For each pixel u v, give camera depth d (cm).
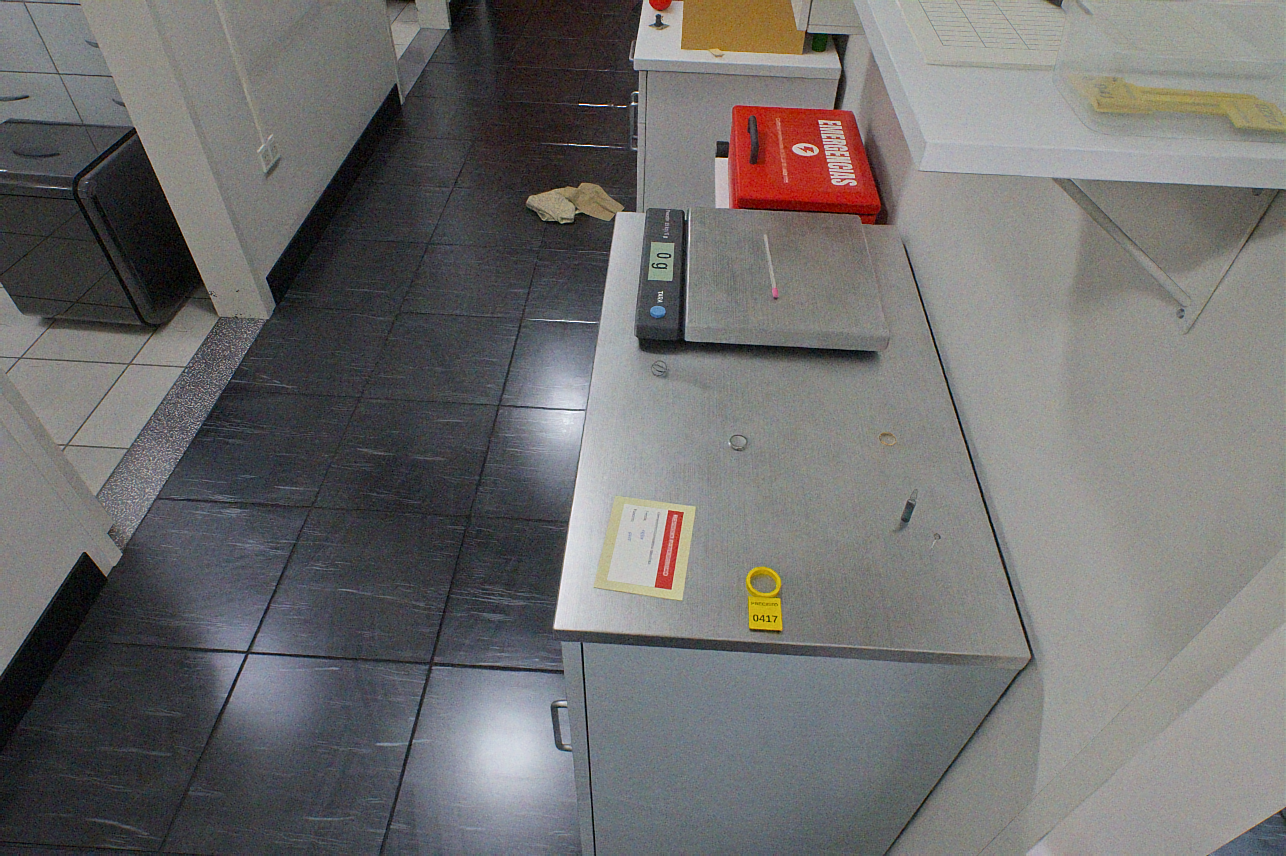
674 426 96.8
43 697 165.6
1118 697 64.9
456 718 164.7
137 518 198.3
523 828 150.1
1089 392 71.9
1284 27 50.9
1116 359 67.9
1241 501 52.4
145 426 220.5
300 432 220.1
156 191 238.1
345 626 178.8
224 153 225.0
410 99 369.9
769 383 102.7
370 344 247.0
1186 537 57.6
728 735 92.8
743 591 80.7
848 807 106.5
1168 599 59.3
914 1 57.0
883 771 97.7
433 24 430.9
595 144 343.4
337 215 298.5
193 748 159.0
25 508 161.2
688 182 204.3
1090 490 70.8
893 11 56.3
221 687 168.1
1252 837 152.3
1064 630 73.9
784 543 85.0
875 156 154.2
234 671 170.6
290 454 214.4
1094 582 69.3
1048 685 76.3
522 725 164.0
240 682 169.0
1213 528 54.9
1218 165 42.4
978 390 97.3
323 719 163.8
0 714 156.7
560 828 150.3
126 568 188.0
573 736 95.7
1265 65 51.0
